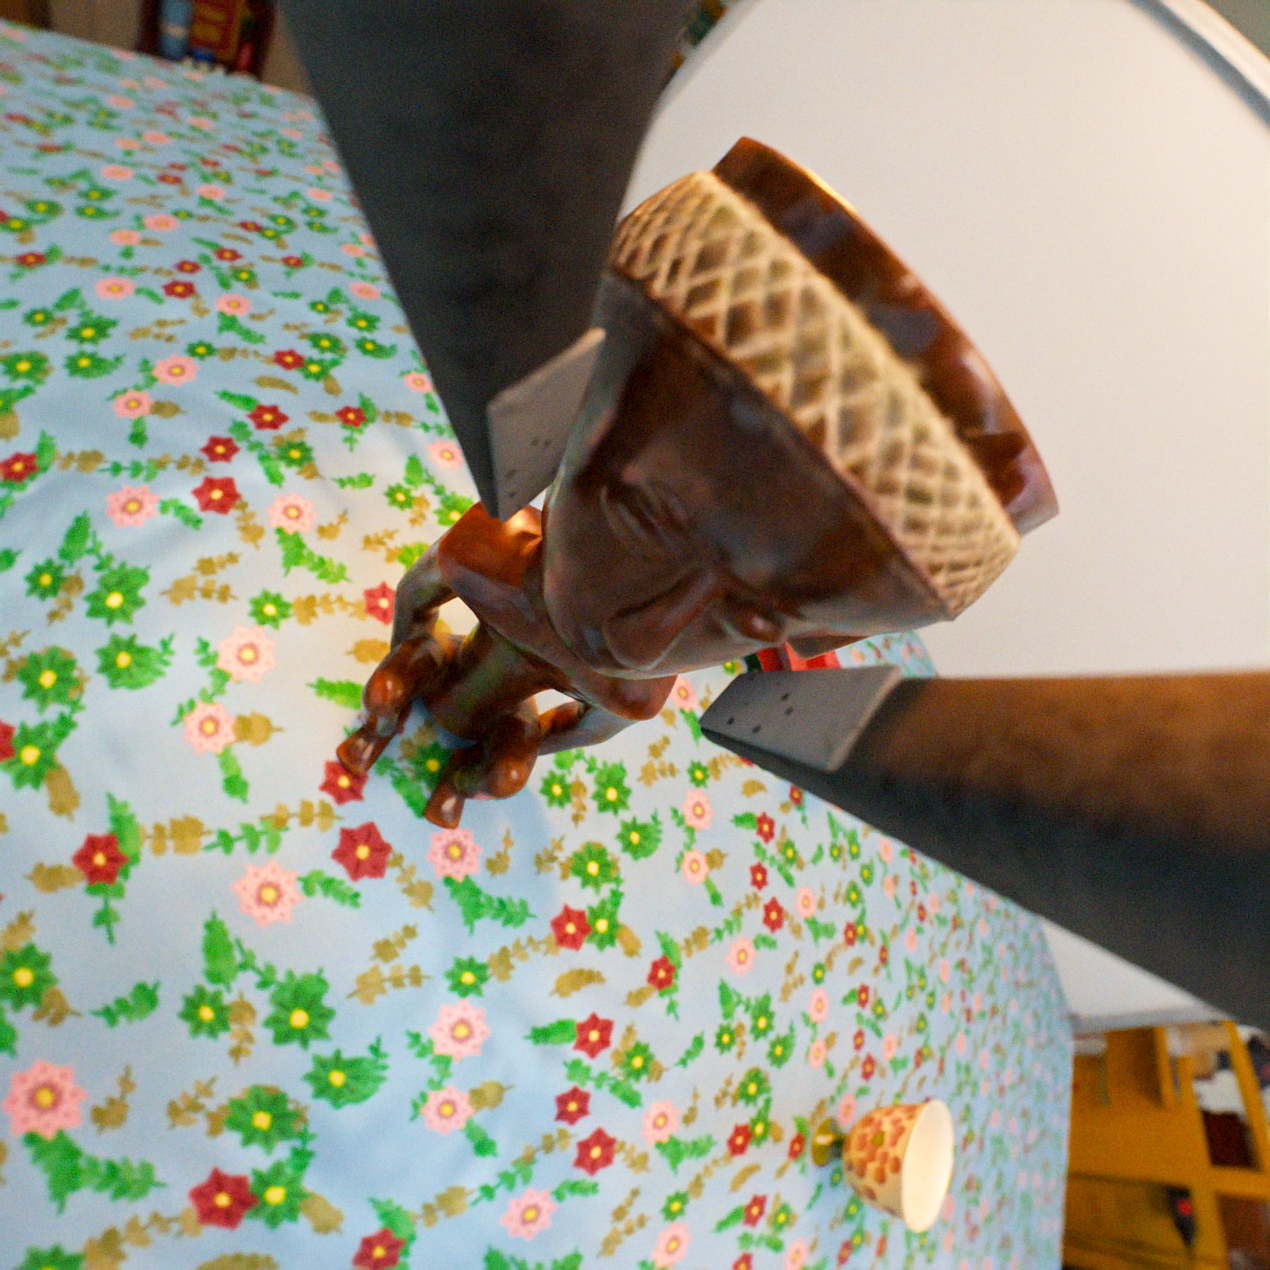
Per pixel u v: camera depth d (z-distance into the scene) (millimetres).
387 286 282
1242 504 319
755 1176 161
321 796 149
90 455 129
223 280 197
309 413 207
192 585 145
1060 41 252
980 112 347
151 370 156
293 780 145
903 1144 148
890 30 352
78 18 600
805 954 253
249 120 264
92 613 116
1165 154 246
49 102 137
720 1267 125
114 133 168
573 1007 166
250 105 274
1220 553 350
